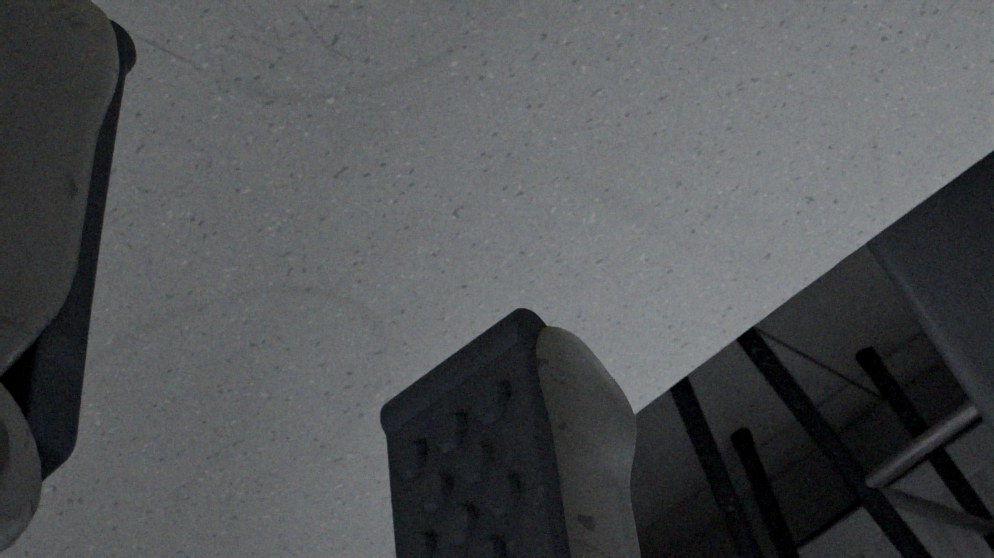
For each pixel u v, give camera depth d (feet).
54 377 0.317
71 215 0.336
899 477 7.957
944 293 2.227
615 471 0.473
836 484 8.010
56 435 0.312
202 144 0.965
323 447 1.290
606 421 0.474
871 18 1.183
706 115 1.187
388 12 0.956
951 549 7.492
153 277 1.036
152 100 0.915
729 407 7.359
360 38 0.962
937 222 2.228
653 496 7.696
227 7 0.888
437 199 1.120
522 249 1.212
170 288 1.053
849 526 7.638
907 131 1.322
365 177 1.065
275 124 0.984
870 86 1.250
